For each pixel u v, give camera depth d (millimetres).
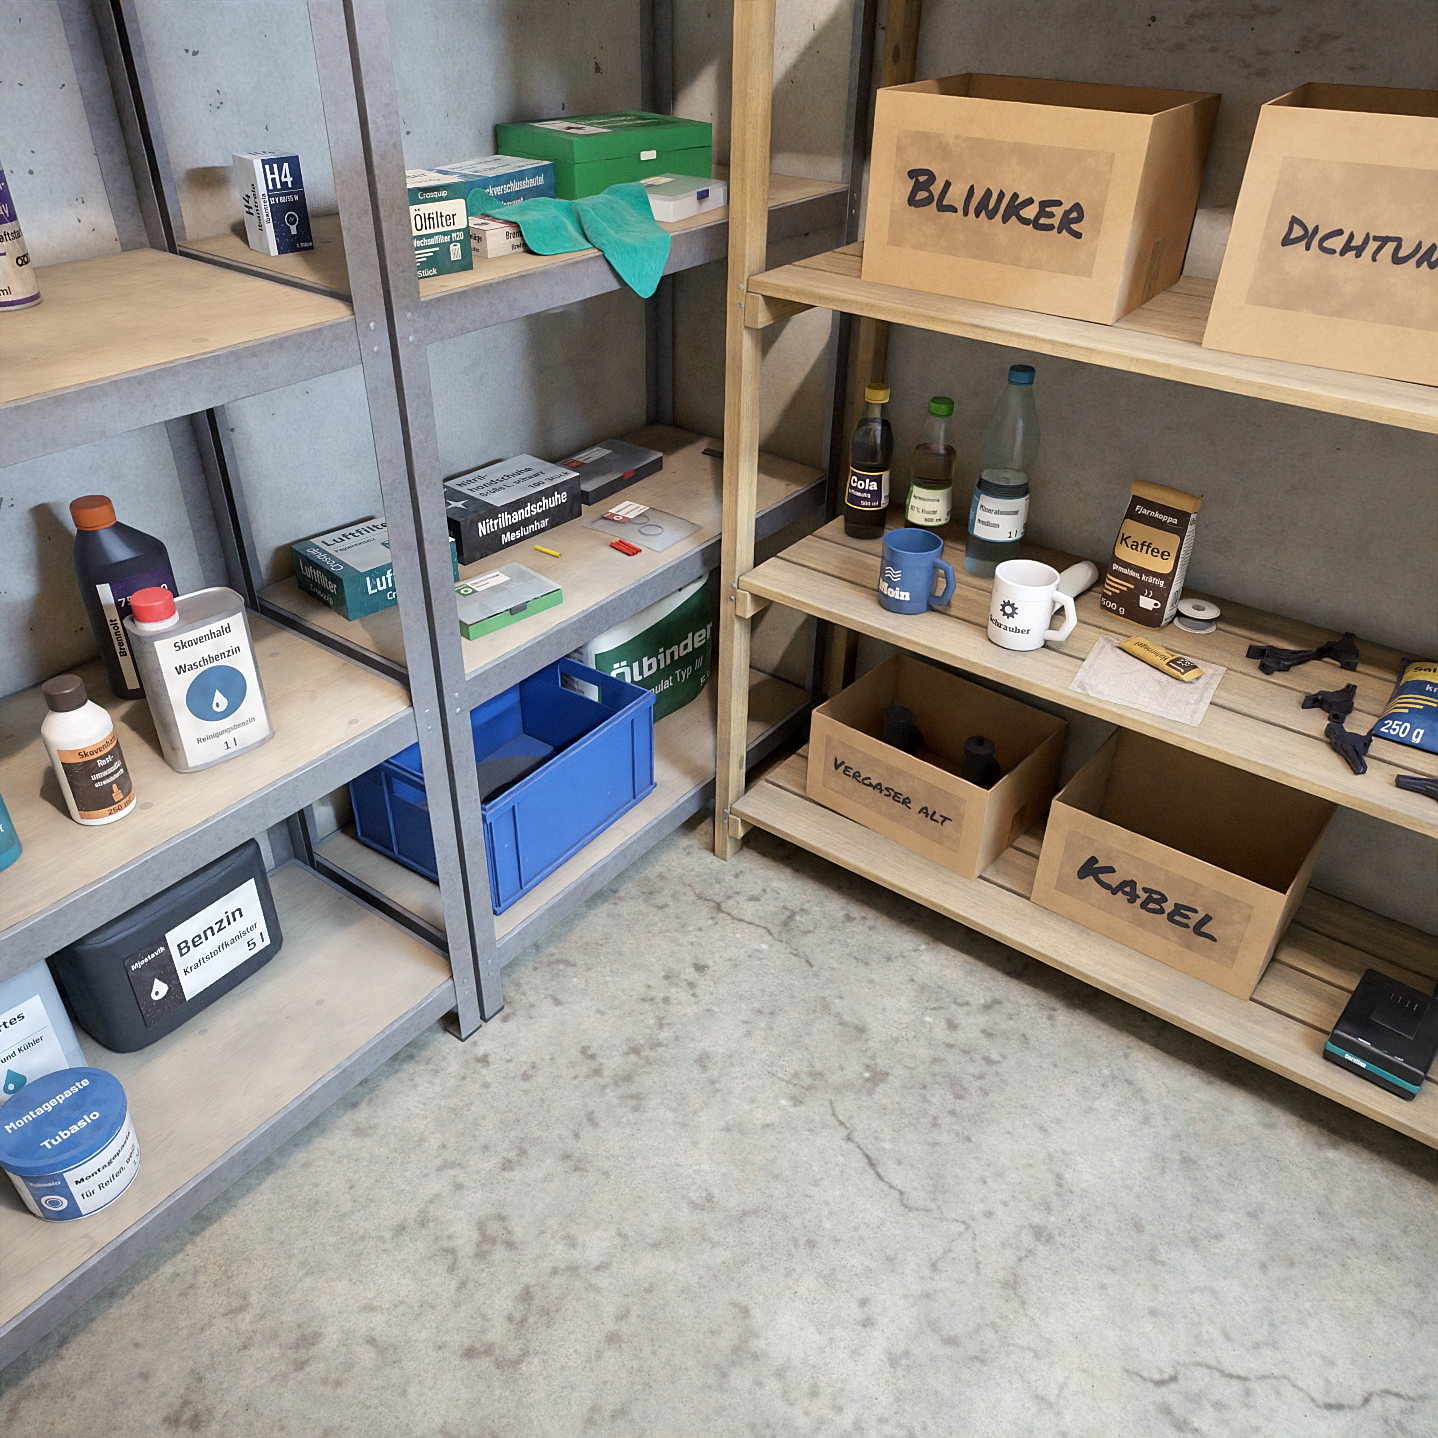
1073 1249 1444
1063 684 1498
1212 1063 1686
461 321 1231
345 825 1891
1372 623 1599
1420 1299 1404
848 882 1984
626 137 1608
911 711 1942
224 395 1045
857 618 1628
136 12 1241
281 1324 1346
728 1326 1355
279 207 1293
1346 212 1152
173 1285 1382
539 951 1836
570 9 1694
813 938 1873
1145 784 1857
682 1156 1538
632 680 2034
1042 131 1290
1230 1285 1411
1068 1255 1437
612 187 1521
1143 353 1255
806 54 1718
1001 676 1525
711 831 2087
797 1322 1361
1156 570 1570
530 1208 1472
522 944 1724
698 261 1508
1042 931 1726
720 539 1775
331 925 1703
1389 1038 1502
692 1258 1422
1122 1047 1706
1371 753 1387
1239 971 1608
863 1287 1397
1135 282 1364
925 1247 1441
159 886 1172
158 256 1294
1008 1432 1268
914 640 1583
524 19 1636
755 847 2054
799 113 1764
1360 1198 1513
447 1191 1489
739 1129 1574
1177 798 1833
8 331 1057
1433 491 1487
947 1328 1359
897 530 1643
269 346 1064
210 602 1228
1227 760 1390
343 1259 1412
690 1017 1732
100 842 1165
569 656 2017
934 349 1800
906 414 1878
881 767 1838
